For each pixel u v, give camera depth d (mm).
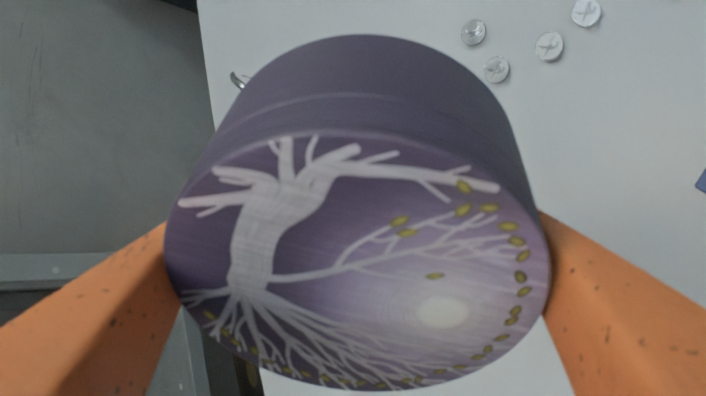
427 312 99
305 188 81
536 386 385
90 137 1038
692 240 318
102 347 72
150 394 790
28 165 908
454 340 105
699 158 318
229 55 681
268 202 83
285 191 81
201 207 86
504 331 101
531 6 406
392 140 73
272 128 78
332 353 112
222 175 80
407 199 80
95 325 74
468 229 83
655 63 340
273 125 78
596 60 369
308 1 584
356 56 95
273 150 76
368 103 80
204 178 81
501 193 78
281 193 82
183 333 726
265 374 596
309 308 102
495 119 97
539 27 401
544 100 396
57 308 78
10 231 844
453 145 76
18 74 935
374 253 89
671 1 331
